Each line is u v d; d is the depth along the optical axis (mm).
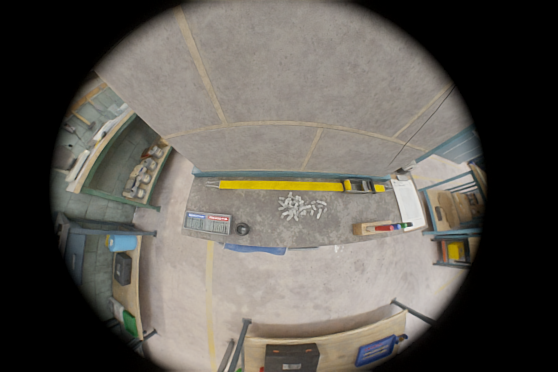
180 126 180
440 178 972
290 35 55
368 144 205
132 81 68
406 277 578
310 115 164
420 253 640
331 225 339
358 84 94
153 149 957
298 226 346
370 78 80
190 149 260
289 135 218
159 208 1024
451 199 623
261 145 254
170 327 493
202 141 234
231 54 75
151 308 560
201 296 686
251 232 346
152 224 960
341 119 160
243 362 303
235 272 787
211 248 869
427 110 77
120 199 576
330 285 695
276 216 362
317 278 733
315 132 202
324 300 643
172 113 146
